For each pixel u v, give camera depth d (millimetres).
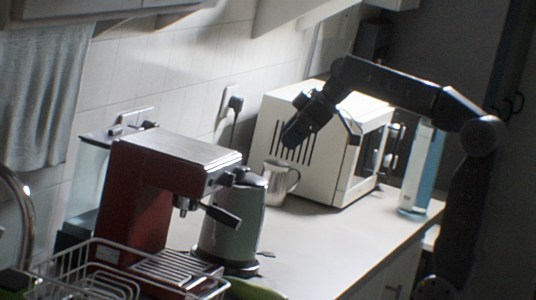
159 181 2654
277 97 3685
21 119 2424
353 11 4569
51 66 2467
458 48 4883
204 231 2959
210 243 2859
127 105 3021
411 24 4931
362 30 4720
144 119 3110
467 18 4854
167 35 3119
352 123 3621
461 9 4857
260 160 3730
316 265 3163
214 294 2434
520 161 5741
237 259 2941
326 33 4335
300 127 2733
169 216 2867
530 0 5269
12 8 1799
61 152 2609
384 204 3878
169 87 3225
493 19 4822
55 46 2458
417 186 3799
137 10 2180
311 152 3673
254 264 3001
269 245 3237
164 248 2896
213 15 3358
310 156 3675
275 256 3025
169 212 2860
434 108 2573
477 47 4857
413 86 2600
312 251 3266
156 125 3100
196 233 3203
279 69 3997
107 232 2713
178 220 3274
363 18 4762
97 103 2869
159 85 3163
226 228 2923
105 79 2871
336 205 3671
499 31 4820
